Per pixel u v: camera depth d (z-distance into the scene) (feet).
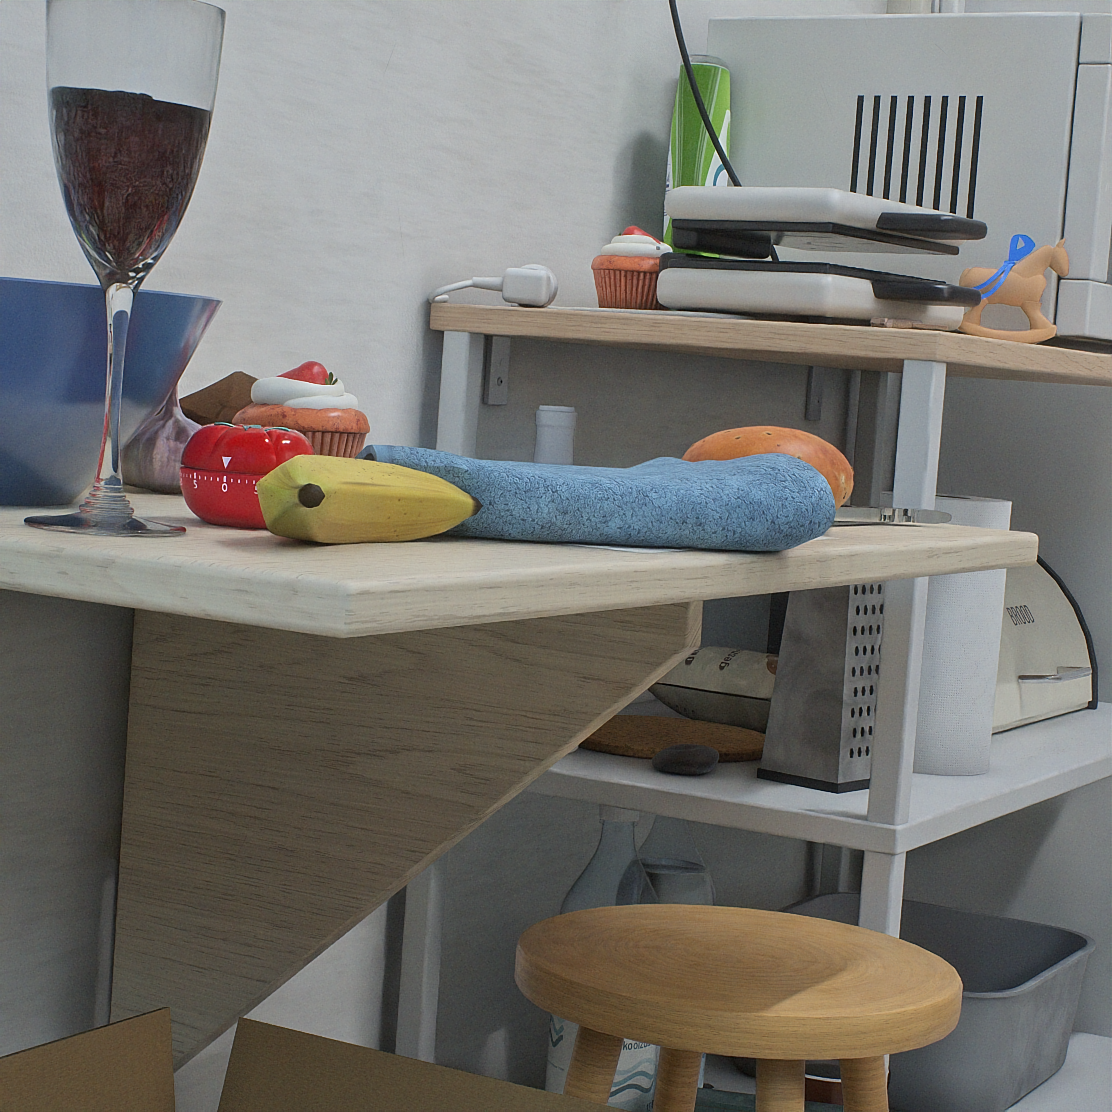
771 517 3.873
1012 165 6.843
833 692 6.157
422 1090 4.657
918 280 6.364
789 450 4.414
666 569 3.651
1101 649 8.832
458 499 3.636
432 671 4.923
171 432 4.277
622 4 7.112
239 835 5.181
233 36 5.541
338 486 3.342
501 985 7.063
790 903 8.879
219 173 5.545
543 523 3.738
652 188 7.389
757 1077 5.016
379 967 6.475
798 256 7.179
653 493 3.796
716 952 5.301
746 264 6.104
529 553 3.564
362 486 3.444
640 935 5.411
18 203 4.981
